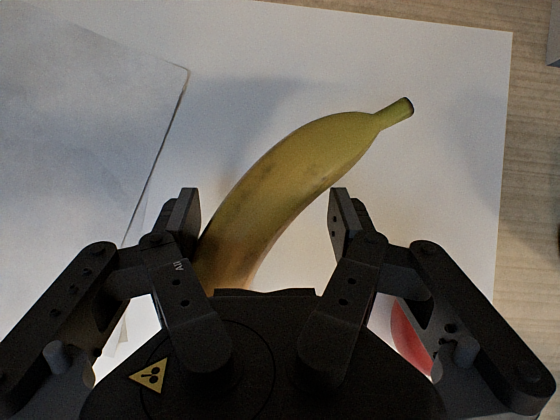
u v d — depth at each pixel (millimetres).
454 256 239
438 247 127
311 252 229
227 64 221
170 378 85
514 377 85
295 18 224
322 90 227
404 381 85
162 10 216
